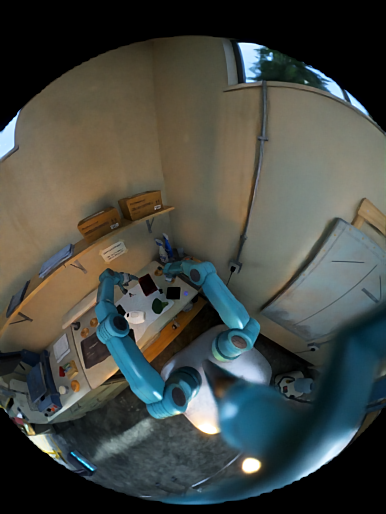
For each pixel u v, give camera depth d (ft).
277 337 3.184
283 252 1.723
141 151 1.646
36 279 0.943
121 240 2.546
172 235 3.964
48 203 0.880
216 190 1.897
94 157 1.084
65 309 1.822
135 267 3.329
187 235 3.404
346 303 0.944
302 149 0.597
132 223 1.904
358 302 0.733
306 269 1.396
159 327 2.199
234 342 1.175
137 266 3.377
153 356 3.227
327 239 0.943
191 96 0.651
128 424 1.604
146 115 1.069
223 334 1.477
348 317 0.939
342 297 0.994
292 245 1.527
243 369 1.266
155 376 0.816
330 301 1.211
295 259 1.606
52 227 1.123
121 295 2.776
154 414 0.554
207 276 1.374
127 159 1.568
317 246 1.194
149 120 1.201
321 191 0.763
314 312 1.570
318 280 1.289
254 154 1.058
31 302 1.010
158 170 2.247
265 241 1.878
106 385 1.539
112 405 2.057
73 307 1.940
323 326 1.478
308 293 1.538
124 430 1.351
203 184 1.975
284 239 1.584
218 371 0.471
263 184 1.294
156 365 3.558
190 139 1.387
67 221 1.330
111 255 2.498
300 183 0.916
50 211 0.974
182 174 2.089
